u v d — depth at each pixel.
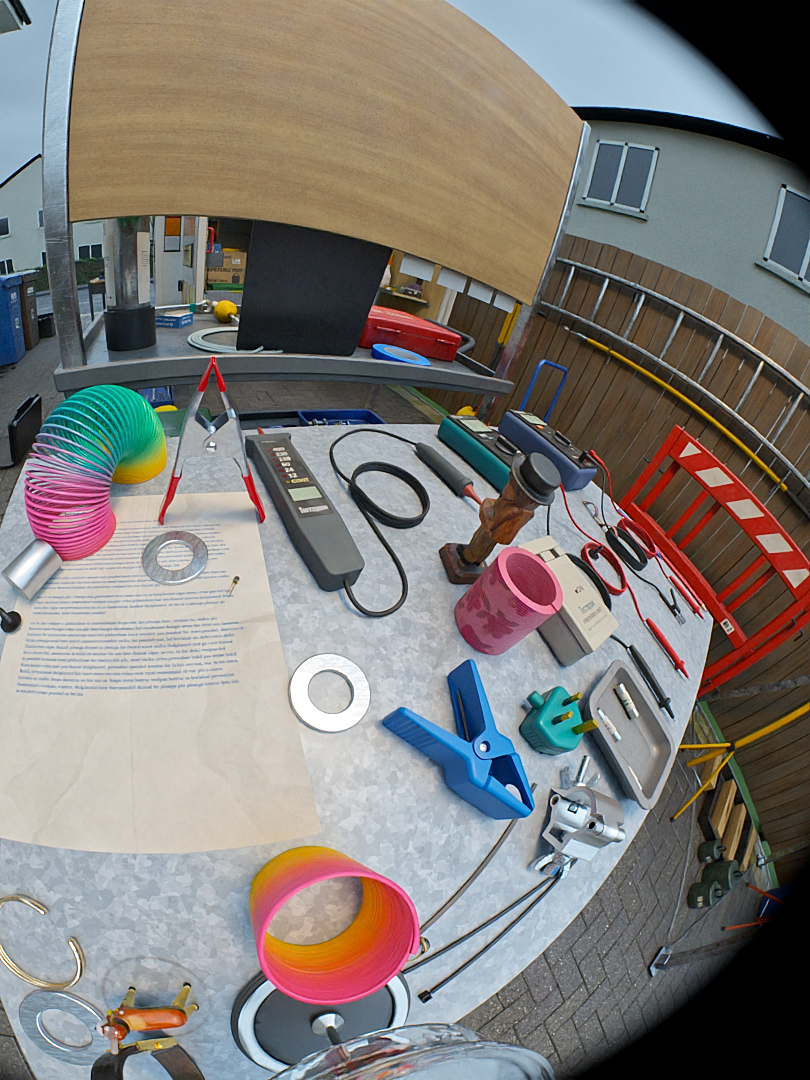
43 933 0.061
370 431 0.472
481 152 0.246
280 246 0.359
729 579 0.703
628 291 0.945
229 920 0.092
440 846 0.125
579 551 0.339
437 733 0.153
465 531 0.335
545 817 0.128
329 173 0.266
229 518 0.305
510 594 0.192
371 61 0.142
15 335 2.623
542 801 0.137
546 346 1.601
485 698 0.169
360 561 0.253
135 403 0.269
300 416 1.017
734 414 0.577
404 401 2.776
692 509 0.742
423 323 0.690
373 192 0.293
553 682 0.207
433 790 0.153
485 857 0.116
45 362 2.804
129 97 0.141
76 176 0.192
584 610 0.215
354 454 0.416
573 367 1.466
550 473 0.190
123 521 0.286
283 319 0.466
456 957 0.067
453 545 0.293
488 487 0.411
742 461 0.603
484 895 0.096
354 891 0.108
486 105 0.180
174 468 0.248
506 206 0.318
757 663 0.472
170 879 0.106
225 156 0.227
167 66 0.122
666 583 0.315
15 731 0.144
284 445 0.361
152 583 0.244
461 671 0.197
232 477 0.351
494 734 0.151
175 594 0.240
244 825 0.134
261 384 2.590
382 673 0.213
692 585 0.746
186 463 0.360
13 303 2.418
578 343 1.378
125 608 0.224
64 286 0.276
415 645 0.231
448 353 0.696
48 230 0.222
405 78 0.160
